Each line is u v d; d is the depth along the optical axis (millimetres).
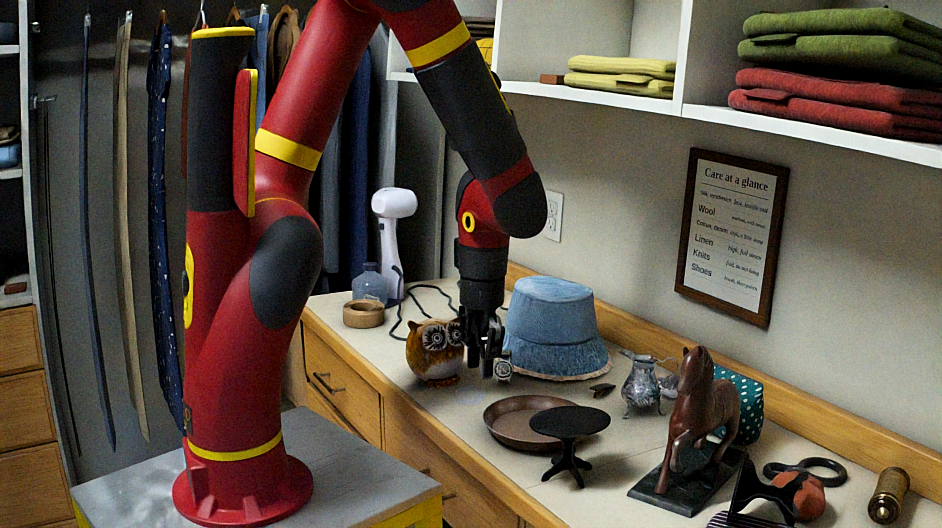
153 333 2096
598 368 1559
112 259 1932
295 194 1043
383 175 1964
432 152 2218
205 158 801
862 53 863
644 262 1663
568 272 1868
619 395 1475
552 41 1459
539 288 1589
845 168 1259
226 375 871
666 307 1635
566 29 1469
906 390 1244
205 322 860
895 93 865
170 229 2039
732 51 1101
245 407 896
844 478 1232
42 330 1512
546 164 1866
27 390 1503
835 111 908
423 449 1368
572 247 1840
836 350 1336
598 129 1703
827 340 1347
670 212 1580
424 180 2279
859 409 1319
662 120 1552
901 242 1206
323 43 1007
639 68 1148
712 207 1484
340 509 994
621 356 1667
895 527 1122
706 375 1122
